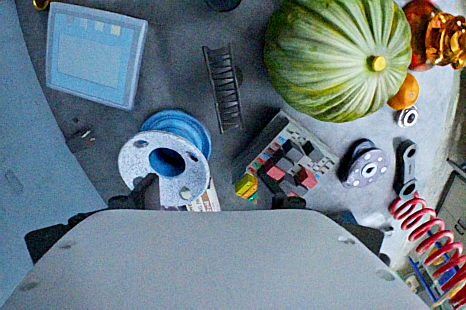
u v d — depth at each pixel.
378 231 0.088
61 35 0.203
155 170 0.283
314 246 0.054
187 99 0.298
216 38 0.265
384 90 0.195
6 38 0.191
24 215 0.192
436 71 0.306
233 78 0.254
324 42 0.169
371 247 0.076
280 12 0.194
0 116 0.183
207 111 0.308
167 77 0.281
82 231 0.052
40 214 0.220
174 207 0.357
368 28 0.170
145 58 0.267
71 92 0.236
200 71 0.282
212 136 0.327
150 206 0.115
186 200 0.278
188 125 0.304
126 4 0.233
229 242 0.054
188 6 0.244
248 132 0.329
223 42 0.268
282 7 0.195
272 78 0.230
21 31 0.219
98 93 0.241
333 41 0.168
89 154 0.324
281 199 0.117
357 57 0.178
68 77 0.227
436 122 0.355
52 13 0.189
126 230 0.056
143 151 0.254
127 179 0.256
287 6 0.189
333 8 0.163
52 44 0.205
